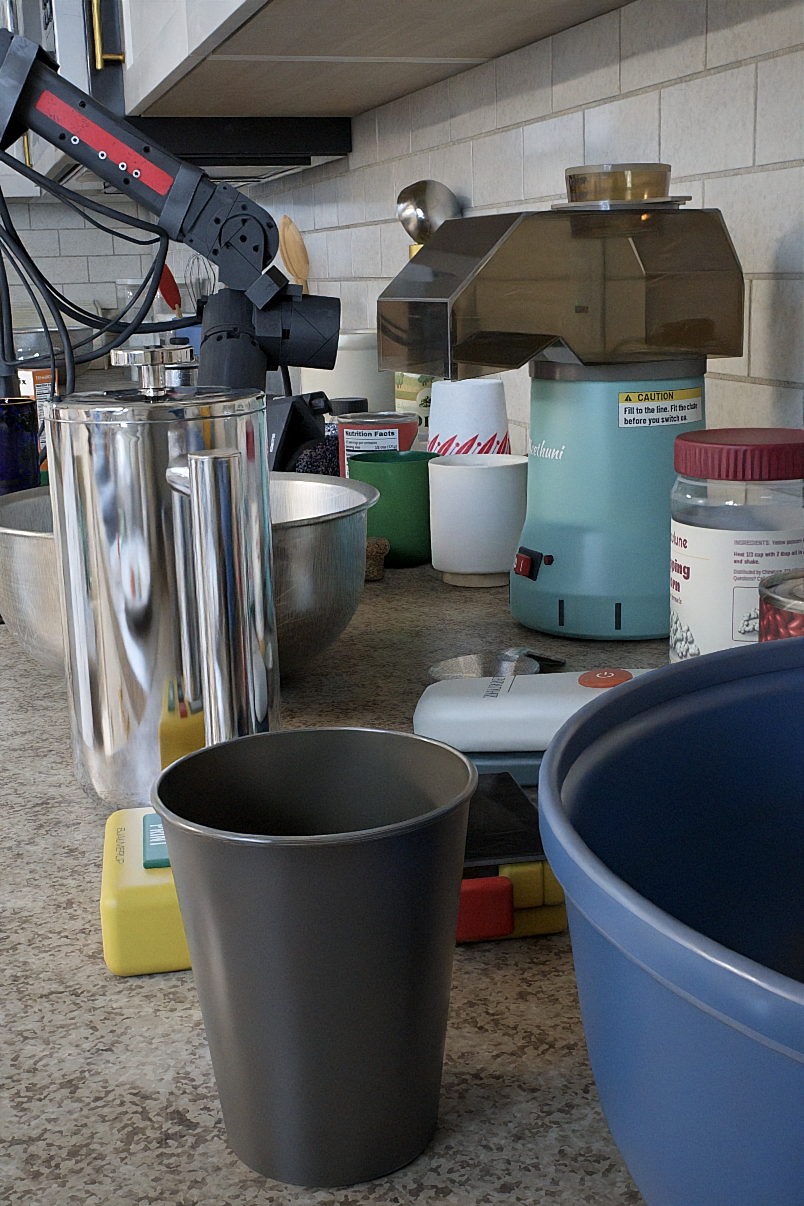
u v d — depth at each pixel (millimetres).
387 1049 386
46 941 549
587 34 1304
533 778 683
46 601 795
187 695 643
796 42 991
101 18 1942
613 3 1221
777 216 1034
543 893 536
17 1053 470
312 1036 378
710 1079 252
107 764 655
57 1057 467
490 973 514
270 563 671
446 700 693
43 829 661
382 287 1998
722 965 236
